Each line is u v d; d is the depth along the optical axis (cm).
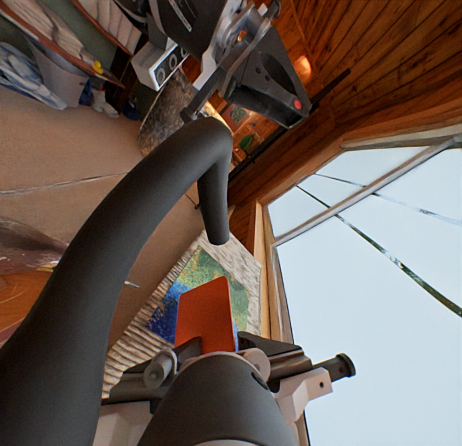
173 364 6.8
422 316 22.1
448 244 26.1
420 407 16.5
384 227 42.2
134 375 6.3
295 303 46.2
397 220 40.2
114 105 129.4
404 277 28.9
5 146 52.5
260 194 171.0
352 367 6.4
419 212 36.1
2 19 70.0
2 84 64.6
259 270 46.5
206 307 15.5
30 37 69.1
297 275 55.0
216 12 6.5
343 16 80.7
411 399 17.2
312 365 6.8
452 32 51.3
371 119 92.9
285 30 124.2
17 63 68.5
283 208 110.8
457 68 52.4
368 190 56.7
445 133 39.2
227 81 9.0
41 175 58.5
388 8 62.3
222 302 14.5
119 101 127.5
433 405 16.2
